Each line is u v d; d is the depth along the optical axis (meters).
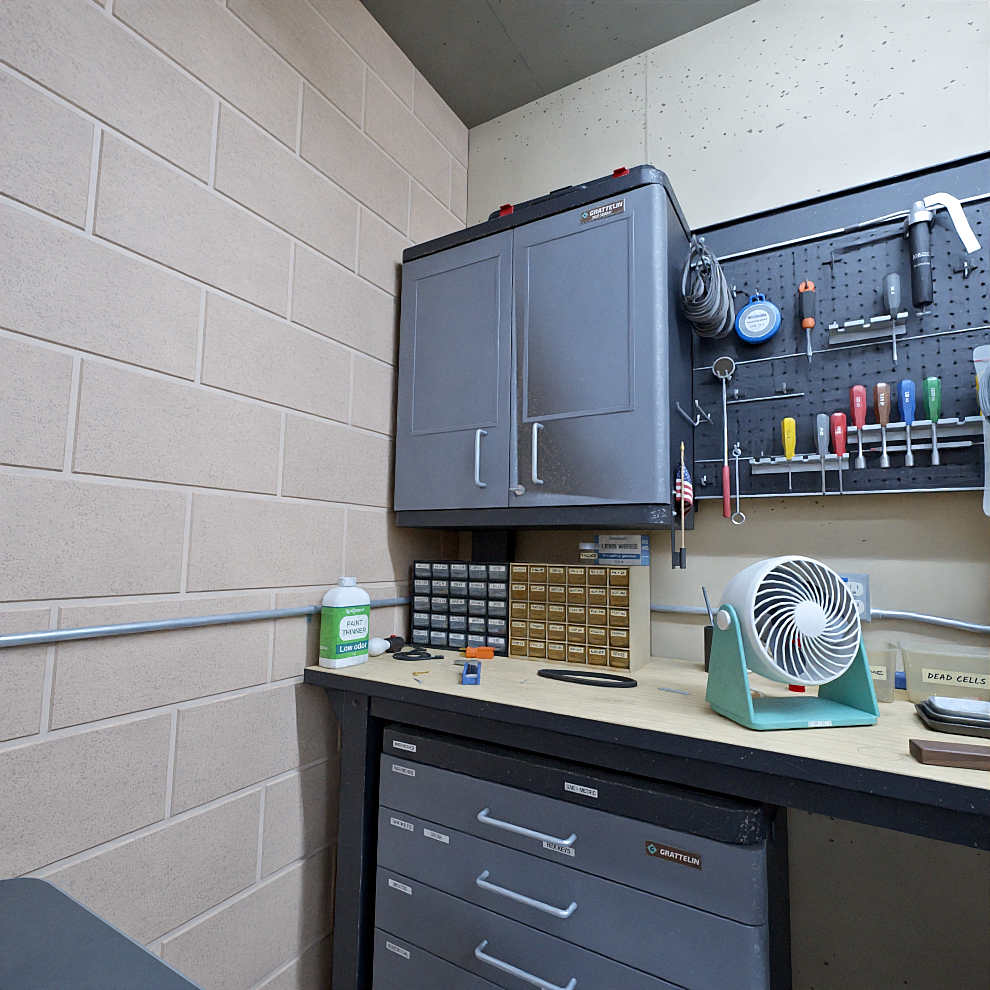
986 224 1.152
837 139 1.380
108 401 0.956
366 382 1.497
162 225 1.045
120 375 0.974
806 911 1.271
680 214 1.356
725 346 1.395
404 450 1.517
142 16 1.026
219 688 1.111
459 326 1.459
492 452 1.372
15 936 0.657
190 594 1.071
